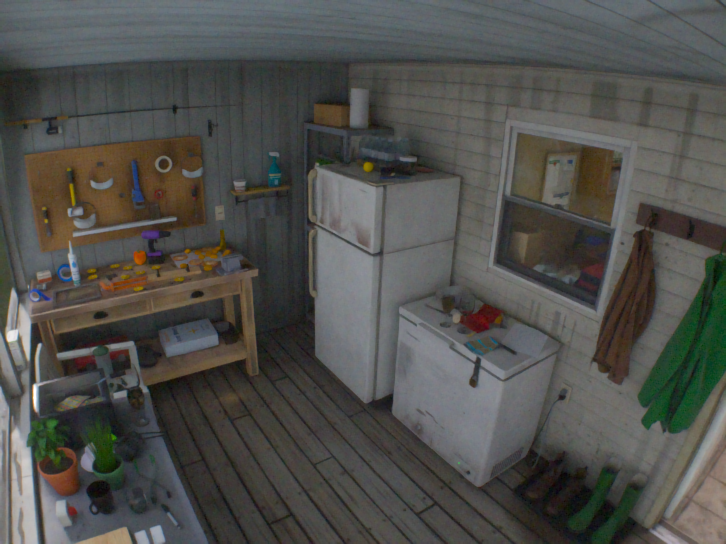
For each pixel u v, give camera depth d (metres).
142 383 2.603
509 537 2.163
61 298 2.584
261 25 1.070
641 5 0.511
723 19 0.483
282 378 3.445
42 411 1.636
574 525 2.147
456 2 0.676
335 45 1.739
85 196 2.857
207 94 3.140
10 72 2.353
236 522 2.212
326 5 0.766
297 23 1.036
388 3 0.726
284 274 3.995
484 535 2.183
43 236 2.764
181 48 1.789
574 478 2.311
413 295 2.943
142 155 2.998
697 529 2.058
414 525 2.254
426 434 2.775
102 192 2.916
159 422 2.885
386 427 2.986
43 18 0.693
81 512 1.376
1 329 1.749
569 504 2.341
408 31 1.143
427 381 2.675
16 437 1.599
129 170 2.978
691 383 1.748
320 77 3.592
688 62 1.036
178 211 3.271
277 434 2.878
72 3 0.597
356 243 2.753
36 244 2.769
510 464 2.589
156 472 1.613
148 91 2.902
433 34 1.181
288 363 3.636
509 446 2.486
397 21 0.955
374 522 2.270
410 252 2.806
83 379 1.830
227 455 2.668
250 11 0.832
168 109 3.020
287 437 2.857
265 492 2.425
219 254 3.359
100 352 2.337
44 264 2.838
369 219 2.597
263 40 1.518
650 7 0.511
